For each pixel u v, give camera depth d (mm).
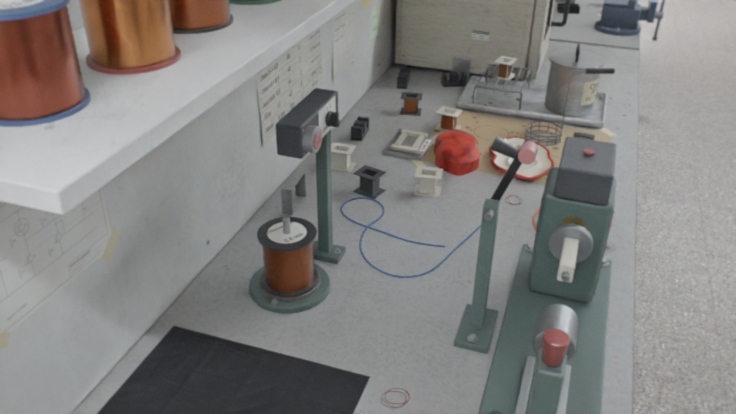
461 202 1360
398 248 1222
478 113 1728
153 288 1027
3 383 771
